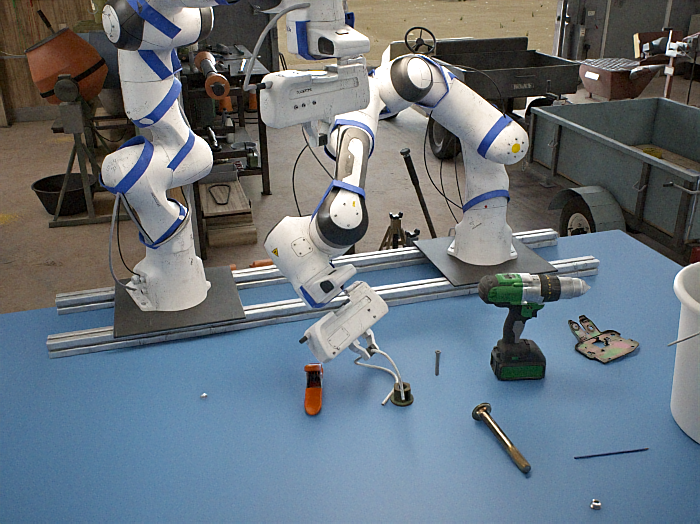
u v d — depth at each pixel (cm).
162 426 131.1
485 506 111.6
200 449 125.0
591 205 368.4
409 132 681.9
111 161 145.0
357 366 148.6
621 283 182.4
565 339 157.5
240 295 179.1
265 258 416.3
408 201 503.1
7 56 694.7
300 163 592.3
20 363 151.5
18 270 405.7
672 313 167.6
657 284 181.6
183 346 156.9
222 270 182.1
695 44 644.2
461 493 114.3
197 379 145.0
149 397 139.5
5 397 140.2
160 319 158.9
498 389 140.4
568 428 129.0
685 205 321.2
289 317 165.7
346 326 134.9
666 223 338.3
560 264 184.1
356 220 129.8
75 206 483.5
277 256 135.1
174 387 142.5
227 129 444.5
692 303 115.0
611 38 891.2
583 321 159.4
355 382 143.3
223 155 392.9
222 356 152.9
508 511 110.6
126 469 120.6
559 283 135.4
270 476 118.5
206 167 157.6
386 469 119.7
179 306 162.4
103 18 129.1
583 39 853.3
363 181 134.6
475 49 605.1
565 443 125.2
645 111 467.7
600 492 114.1
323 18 99.1
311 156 611.0
